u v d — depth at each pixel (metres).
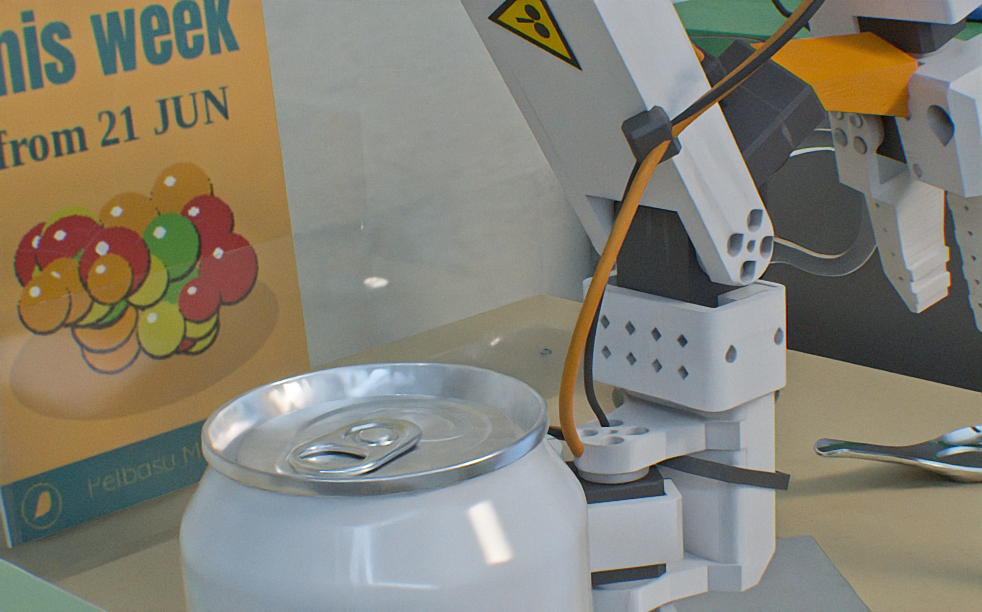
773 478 0.531
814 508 0.672
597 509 0.505
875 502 0.673
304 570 0.269
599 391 0.814
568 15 0.462
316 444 0.291
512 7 0.475
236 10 0.718
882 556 0.627
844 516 0.663
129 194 0.692
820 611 0.570
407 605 0.267
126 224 0.692
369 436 0.293
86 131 0.677
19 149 0.658
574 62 0.475
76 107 0.673
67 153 0.672
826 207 0.872
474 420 0.302
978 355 0.826
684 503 0.538
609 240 0.467
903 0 0.564
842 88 0.553
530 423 0.297
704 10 0.975
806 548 0.617
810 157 0.872
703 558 0.537
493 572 0.271
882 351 0.866
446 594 0.268
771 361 0.517
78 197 0.677
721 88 0.461
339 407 0.311
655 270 0.517
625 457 0.508
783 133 0.540
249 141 0.727
